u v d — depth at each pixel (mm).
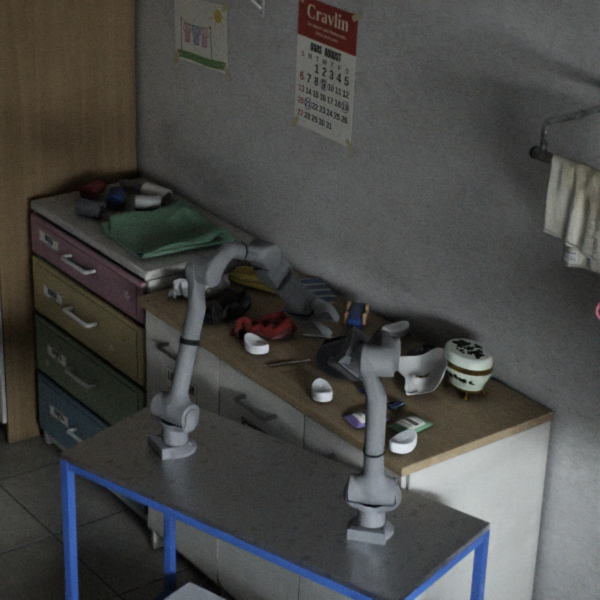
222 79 4869
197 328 3743
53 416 5329
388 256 4388
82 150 5241
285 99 4621
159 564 4813
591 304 3783
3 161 5070
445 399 4000
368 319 4438
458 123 4026
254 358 4186
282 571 4252
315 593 4140
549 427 3981
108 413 4985
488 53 3878
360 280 4520
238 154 4891
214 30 4841
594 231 3284
